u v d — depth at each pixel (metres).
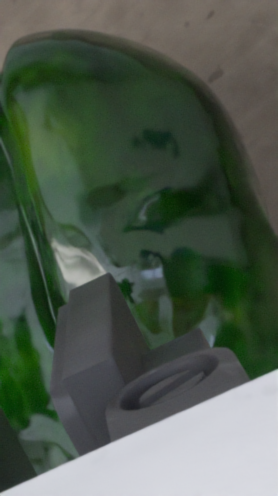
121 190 0.181
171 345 0.144
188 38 0.244
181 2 0.246
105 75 0.187
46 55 0.187
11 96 0.185
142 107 0.187
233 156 0.195
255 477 0.061
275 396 0.074
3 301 0.187
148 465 0.071
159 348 0.145
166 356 0.141
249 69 0.238
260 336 0.189
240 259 0.186
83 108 0.184
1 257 0.187
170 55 0.245
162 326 0.181
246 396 0.078
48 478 0.081
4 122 0.187
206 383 0.108
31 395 0.189
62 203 0.181
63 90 0.185
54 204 0.181
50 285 0.185
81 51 0.189
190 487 0.064
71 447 0.192
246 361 0.188
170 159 0.186
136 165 0.184
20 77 0.186
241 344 0.187
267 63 0.237
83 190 0.181
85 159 0.182
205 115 0.192
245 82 0.238
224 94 0.240
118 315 0.141
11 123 0.185
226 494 0.060
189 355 0.117
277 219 0.233
